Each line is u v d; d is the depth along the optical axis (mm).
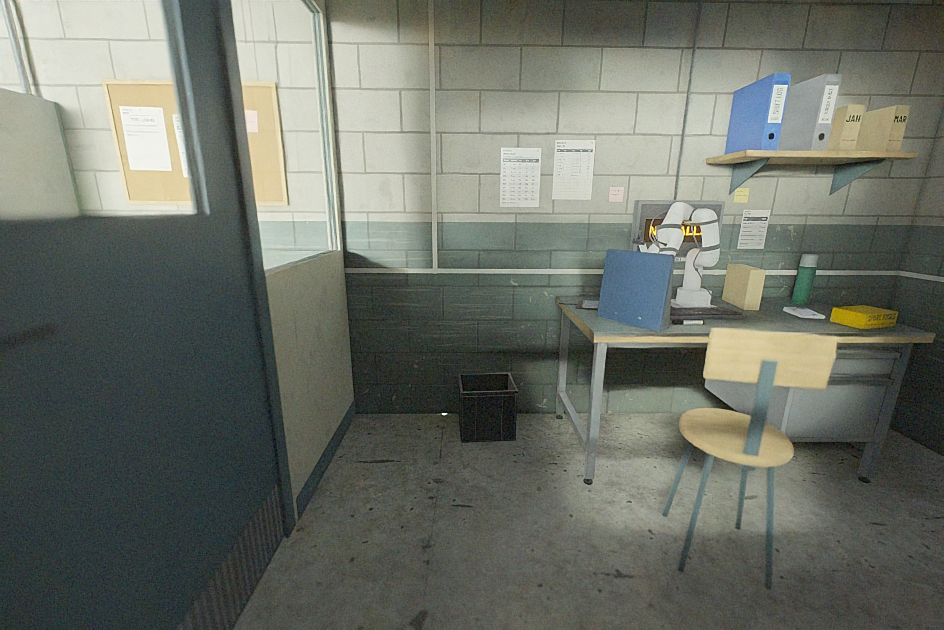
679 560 1406
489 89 2026
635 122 2076
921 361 2181
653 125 2081
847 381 1698
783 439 1327
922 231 2178
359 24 1945
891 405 1769
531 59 1996
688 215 1946
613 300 1778
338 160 2098
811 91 1835
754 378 1195
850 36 1994
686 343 1681
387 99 2030
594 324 1739
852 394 1747
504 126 2070
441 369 2400
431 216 2177
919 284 2191
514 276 2267
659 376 2435
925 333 1643
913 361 2220
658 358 2406
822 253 2264
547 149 2102
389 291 2277
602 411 2488
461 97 2033
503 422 2154
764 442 1309
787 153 1833
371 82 2009
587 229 2208
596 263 2256
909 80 2048
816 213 2207
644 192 2164
